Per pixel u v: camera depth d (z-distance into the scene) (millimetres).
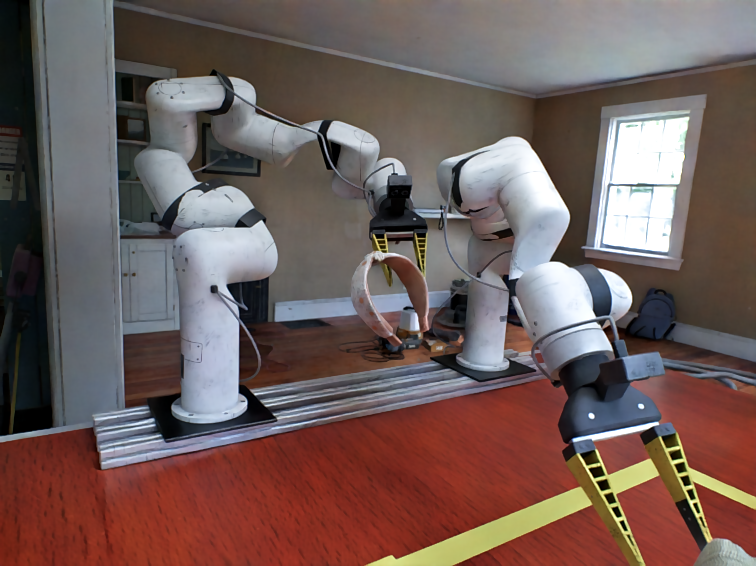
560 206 749
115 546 607
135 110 4291
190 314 840
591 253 5680
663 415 1088
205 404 863
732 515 739
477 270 1182
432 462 841
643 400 564
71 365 1312
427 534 660
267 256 898
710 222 4676
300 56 4587
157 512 674
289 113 4621
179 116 924
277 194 4689
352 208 5129
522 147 813
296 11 3812
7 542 604
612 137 5449
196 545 616
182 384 875
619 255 5399
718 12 3392
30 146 1451
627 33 3892
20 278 1266
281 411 931
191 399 864
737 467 881
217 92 946
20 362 1506
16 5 1394
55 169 1223
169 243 4265
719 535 691
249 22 4123
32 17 1233
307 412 933
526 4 3436
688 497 518
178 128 944
